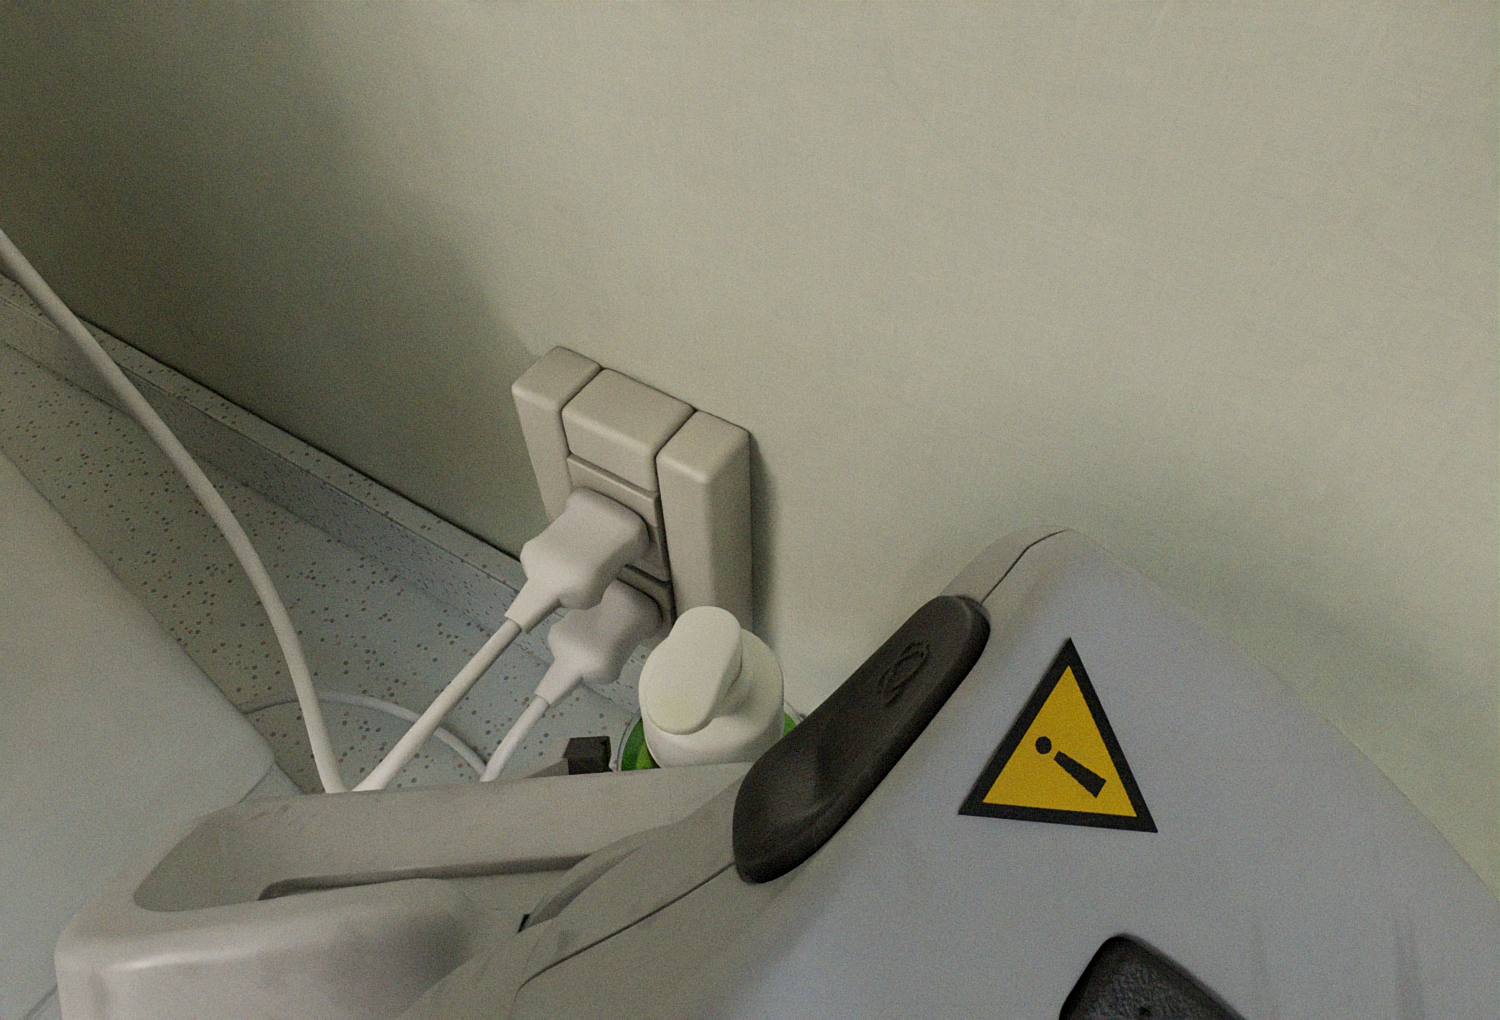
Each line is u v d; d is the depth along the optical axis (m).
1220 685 0.084
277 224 0.342
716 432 0.273
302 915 0.134
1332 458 0.182
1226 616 0.225
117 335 0.526
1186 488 0.206
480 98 0.241
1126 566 0.087
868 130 0.188
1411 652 0.204
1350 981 0.083
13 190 0.460
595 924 0.090
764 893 0.078
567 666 0.316
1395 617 0.200
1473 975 0.087
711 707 0.198
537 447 0.301
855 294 0.219
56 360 0.566
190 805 0.325
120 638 0.274
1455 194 0.142
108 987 0.132
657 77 0.207
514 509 0.401
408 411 0.391
